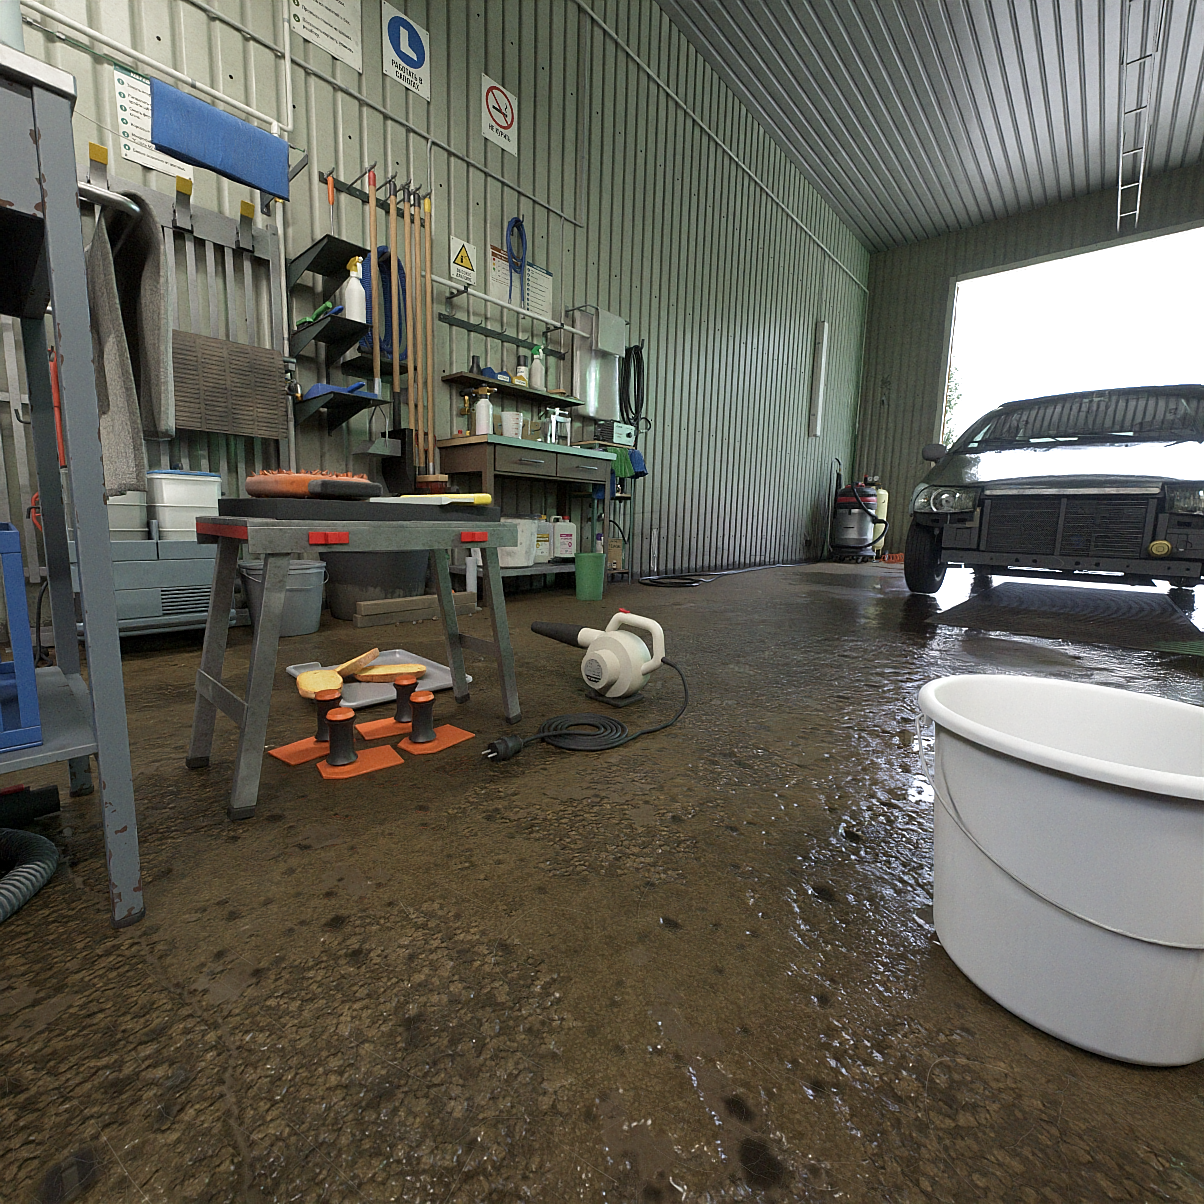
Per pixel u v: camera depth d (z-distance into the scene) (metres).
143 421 0.743
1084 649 2.185
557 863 0.746
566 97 3.371
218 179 2.171
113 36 1.907
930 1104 0.447
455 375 2.858
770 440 5.825
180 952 0.580
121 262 0.748
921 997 0.549
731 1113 0.436
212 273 2.123
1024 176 5.659
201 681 0.964
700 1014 0.523
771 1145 0.415
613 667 1.356
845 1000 0.542
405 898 0.671
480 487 3.213
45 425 0.813
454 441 2.865
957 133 5.060
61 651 0.852
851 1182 0.392
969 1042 0.502
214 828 0.808
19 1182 0.380
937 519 3.632
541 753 1.096
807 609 3.019
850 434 7.536
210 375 2.010
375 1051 0.479
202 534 0.976
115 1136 0.409
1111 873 0.453
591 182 3.592
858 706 1.423
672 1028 0.508
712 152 4.526
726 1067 0.472
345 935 0.610
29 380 0.796
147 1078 0.452
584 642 1.476
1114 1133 0.429
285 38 2.237
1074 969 0.479
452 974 0.561
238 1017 0.508
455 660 1.338
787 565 5.934
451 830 0.819
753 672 1.724
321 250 2.194
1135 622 2.854
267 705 0.836
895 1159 0.408
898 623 2.661
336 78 2.439
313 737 1.128
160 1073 0.456
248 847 0.765
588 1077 0.462
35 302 0.731
